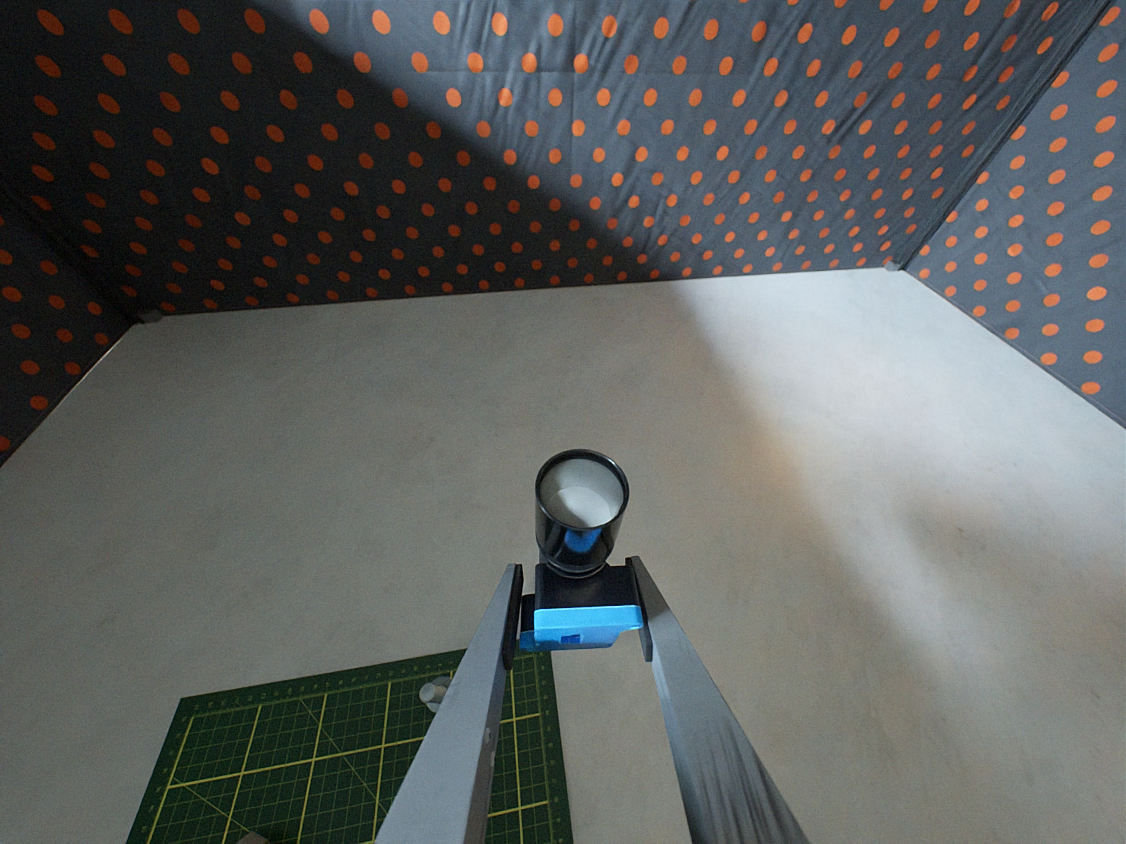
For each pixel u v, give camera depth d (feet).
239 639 1.029
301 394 1.626
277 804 0.818
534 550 1.215
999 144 1.918
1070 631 1.094
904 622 1.102
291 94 1.384
